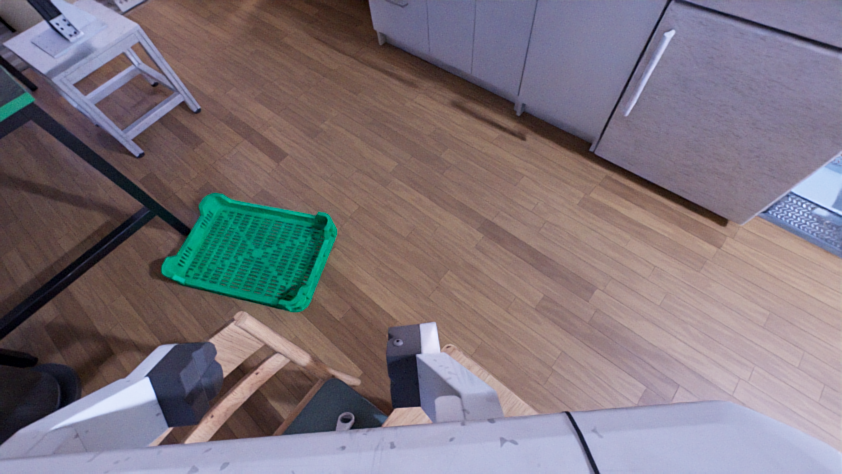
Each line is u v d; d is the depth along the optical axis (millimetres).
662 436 59
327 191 1669
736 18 983
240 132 1892
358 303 1406
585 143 1679
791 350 1209
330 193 1663
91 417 87
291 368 1312
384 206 1606
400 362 98
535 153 1675
